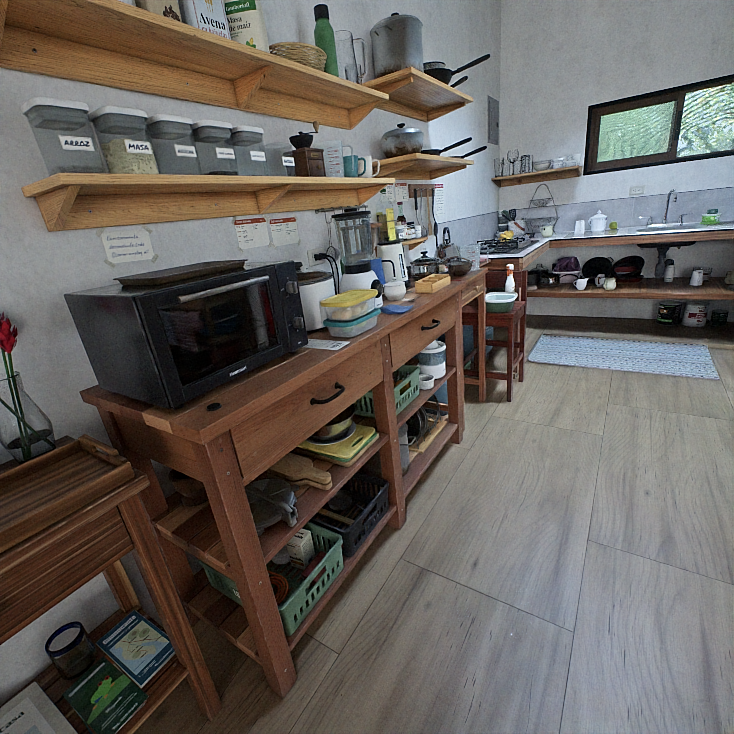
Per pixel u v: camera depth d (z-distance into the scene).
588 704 1.014
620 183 3.438
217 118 1.293
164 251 1.193
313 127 1.669
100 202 1.016
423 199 2.595
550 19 3.296
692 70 2.965
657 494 1.665
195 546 1.051
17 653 0.990
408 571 1.447
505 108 3.697
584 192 3.602
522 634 1.194
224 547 0.937
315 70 1.340
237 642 1.146
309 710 1.071
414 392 1.718
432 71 2.025
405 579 1.417
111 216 1.041
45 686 0.988
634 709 0.994
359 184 1.689
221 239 1.354
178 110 1.183
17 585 0.672
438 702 1.055
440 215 2.847
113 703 0.930
